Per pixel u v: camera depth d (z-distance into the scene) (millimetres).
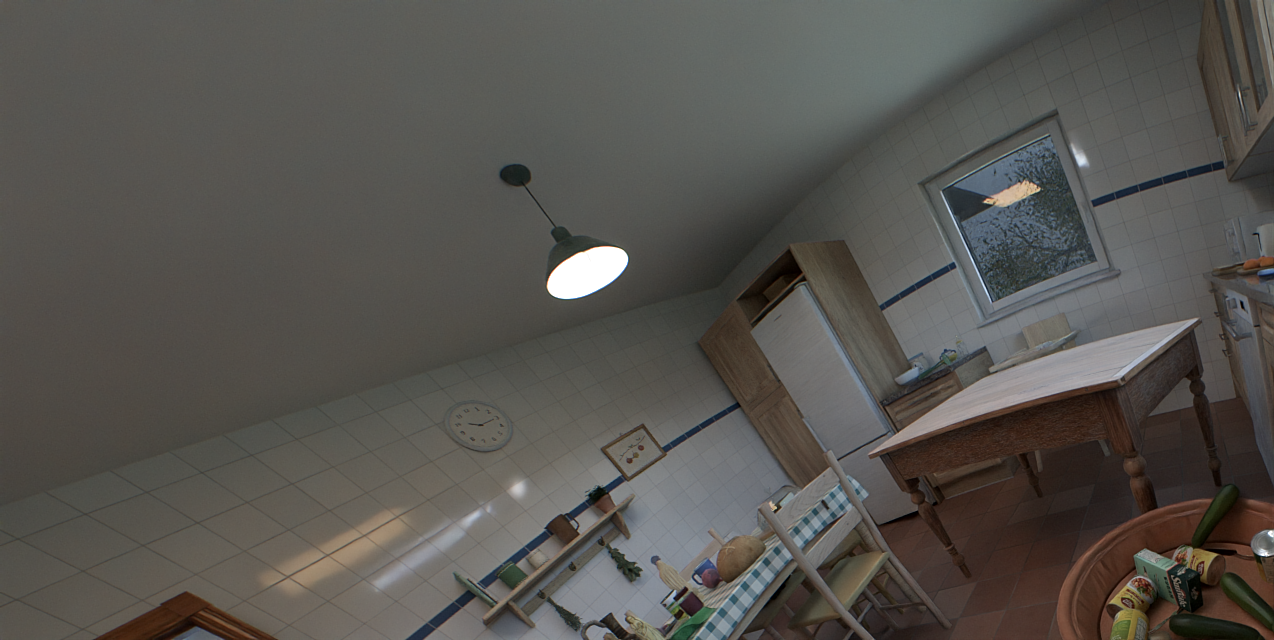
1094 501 2202
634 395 1770
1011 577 1949
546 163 568
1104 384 977
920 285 2304
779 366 2192
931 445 1436
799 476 2993
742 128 960
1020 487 2709
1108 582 1071
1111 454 2597
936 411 1693
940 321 2507
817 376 2257
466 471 990
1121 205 1850
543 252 828
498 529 1144
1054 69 1274
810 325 1988
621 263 905
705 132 869
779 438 2715
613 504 1657
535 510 1307
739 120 912
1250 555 993
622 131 652
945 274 2246
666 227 1226
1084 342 2564
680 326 1980
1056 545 2010
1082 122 1491
